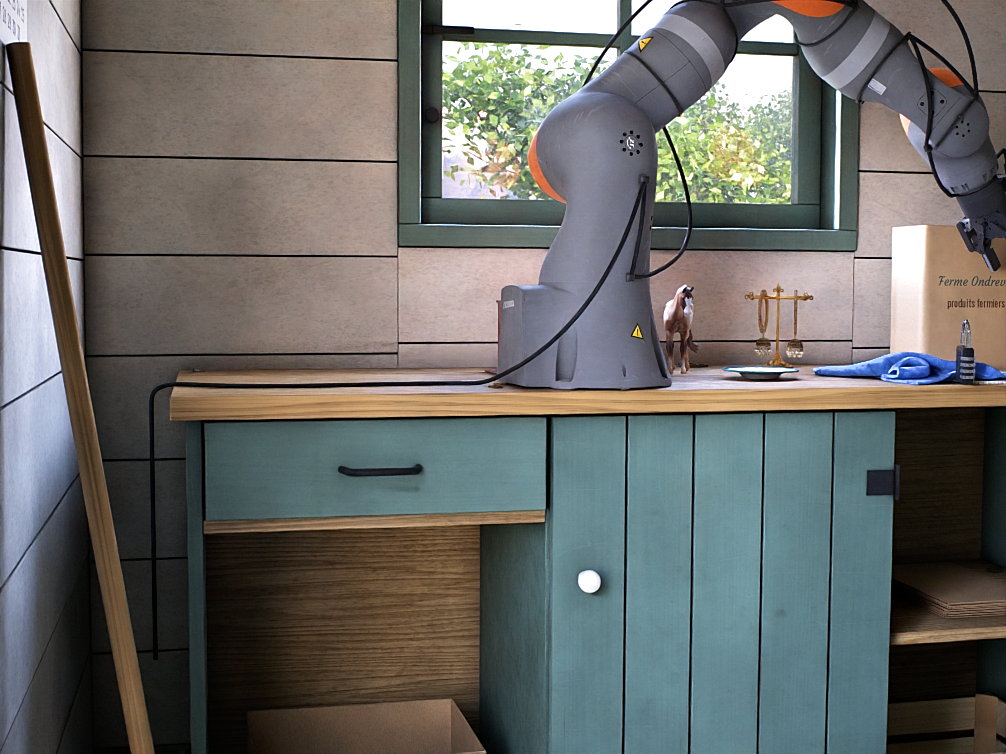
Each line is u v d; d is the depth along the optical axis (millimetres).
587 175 1981
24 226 1603
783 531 2077
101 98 2336
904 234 2473
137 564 2402
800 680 2101
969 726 2629
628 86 2096
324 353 2467
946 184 2270
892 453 2108
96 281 2354
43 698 1725
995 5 2685
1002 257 2433
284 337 2430
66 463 2044
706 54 2074
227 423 1887
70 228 2133
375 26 2428
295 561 2447
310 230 2428
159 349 2385
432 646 2511
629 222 1923
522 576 2172
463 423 1959
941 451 2708
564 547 2004
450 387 2026
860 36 2149
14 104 1525
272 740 2326
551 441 2000
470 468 1965
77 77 2260
